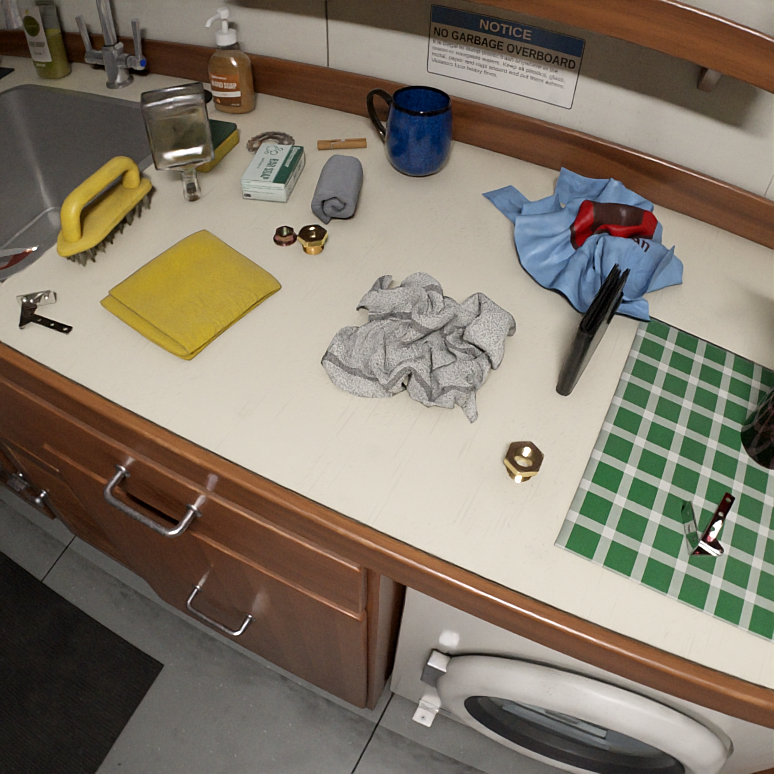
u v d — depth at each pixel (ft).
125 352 2.119
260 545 2.050
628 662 1.461
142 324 2.152
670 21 1.717
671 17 1.705
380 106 3.040
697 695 1.442
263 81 3.227
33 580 4.474
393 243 2.496
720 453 1.895
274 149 2.739
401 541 1.717
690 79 2.277
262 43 3.094
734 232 2.628
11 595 4.375
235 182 2.752
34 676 4.000
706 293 2.377
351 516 1.761
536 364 2.121
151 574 3.601
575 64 2.475
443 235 2.535
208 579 2.873
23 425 2.754
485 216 2.624
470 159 2.903
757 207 2.481
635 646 1.452
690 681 1.398
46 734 3.750
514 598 1.538
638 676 1.503
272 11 2.919
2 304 2.264
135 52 3.201
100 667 4.102
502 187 2.765
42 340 2.149
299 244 2.482
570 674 2.235
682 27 1.712
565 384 1.992
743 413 1.996
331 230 2.540
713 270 2.469
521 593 1.625
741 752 2.253
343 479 1.834
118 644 4.220
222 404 1.991
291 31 2.968
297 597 2.337
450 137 2.643
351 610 2.134
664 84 2.351
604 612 1.588
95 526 3.750
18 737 3.702
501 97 2.762
